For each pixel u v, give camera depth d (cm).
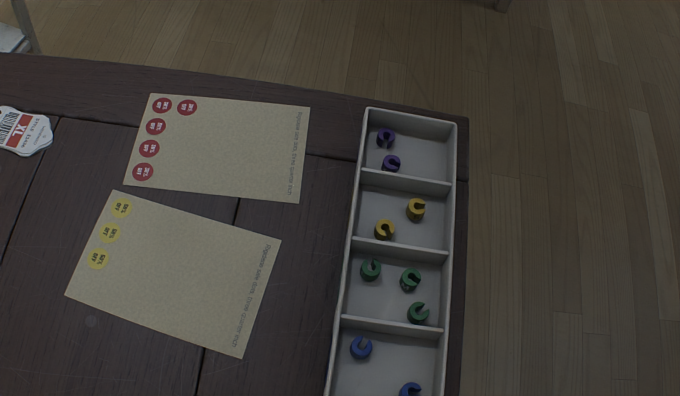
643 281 139.1
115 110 49.6
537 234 142.4
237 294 42.5
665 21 200.7
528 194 148.1
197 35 162.8
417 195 48.4
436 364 40.8
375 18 174.4
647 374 125.9
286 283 43.5
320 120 51.5
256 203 46.6
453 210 45.4
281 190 47.4
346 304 42.9
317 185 48.1
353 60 164.1
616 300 135.4
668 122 170.5
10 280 40.3
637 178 156.2
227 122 50.2
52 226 43.2
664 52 189.6
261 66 159.1
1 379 36.3
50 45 155.9
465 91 163.4
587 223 146.0
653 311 134.9
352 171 49.2
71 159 46.5
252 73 157.4
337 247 45.5
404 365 41.1
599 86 173.3
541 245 140.9
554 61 175.8
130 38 159.9
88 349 38.8
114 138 48.1
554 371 124.5
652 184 156.0
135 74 51.9
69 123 48.3
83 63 52.0
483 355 124.9
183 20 165.5
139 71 52.1
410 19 176.2
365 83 160.1
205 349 40.8
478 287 133.2
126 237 43.6
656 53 188.2
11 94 49.3
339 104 52.6
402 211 47.5
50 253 42.0
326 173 48.8
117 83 51.1
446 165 50.2
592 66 177.7
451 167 48.1
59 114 48.8
